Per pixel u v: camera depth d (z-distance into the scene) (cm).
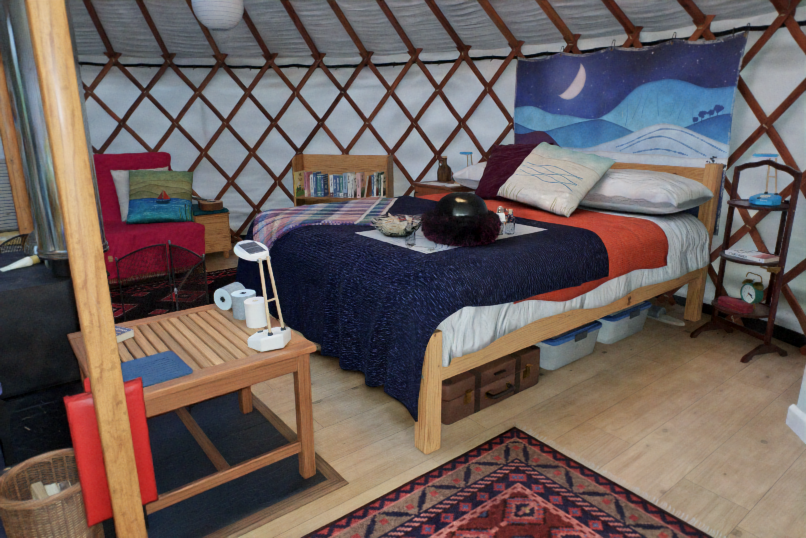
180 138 465.7
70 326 176.1
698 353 257.6
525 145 313.8
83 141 98.4
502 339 194.4
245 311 169.2
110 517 122.7
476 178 345.5
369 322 193.4
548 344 234.3
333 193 439.8
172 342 158.6
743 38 263.4
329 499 158.9
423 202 302.4
